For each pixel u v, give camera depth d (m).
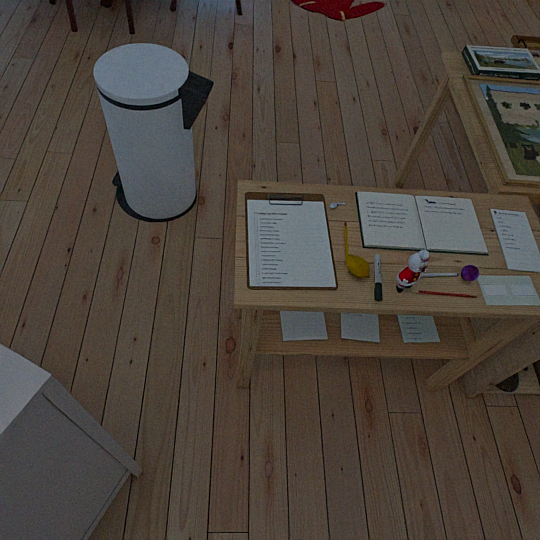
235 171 2.328
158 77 1.587
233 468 1.549
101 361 1.716
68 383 1.660
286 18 3.201
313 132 2.549
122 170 1.892
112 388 1.663
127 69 1.595
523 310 1.105
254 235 1.155
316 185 1.278
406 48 3.118
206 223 2.125
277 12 3.235
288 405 1.684
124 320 1.817
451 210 1.255
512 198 1.317
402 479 1.576
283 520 1.475
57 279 1.894
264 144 2.460
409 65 3.006
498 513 1.542
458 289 1.123
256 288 1.071
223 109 2.593
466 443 1.663
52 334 1.758
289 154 2.433
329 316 1.501
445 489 1.570
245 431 1.620
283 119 2.589
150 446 1.565
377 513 1.510
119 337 1.775
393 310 1.076
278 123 2.566
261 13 3.209
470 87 1.651
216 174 2.305
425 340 1.475
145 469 1.524
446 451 1.641
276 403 1.685
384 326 1.498
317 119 2.615
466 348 1.479
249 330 1.256
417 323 1.508
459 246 1.185
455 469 1.609
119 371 1.701
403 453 1.624
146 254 2.000
